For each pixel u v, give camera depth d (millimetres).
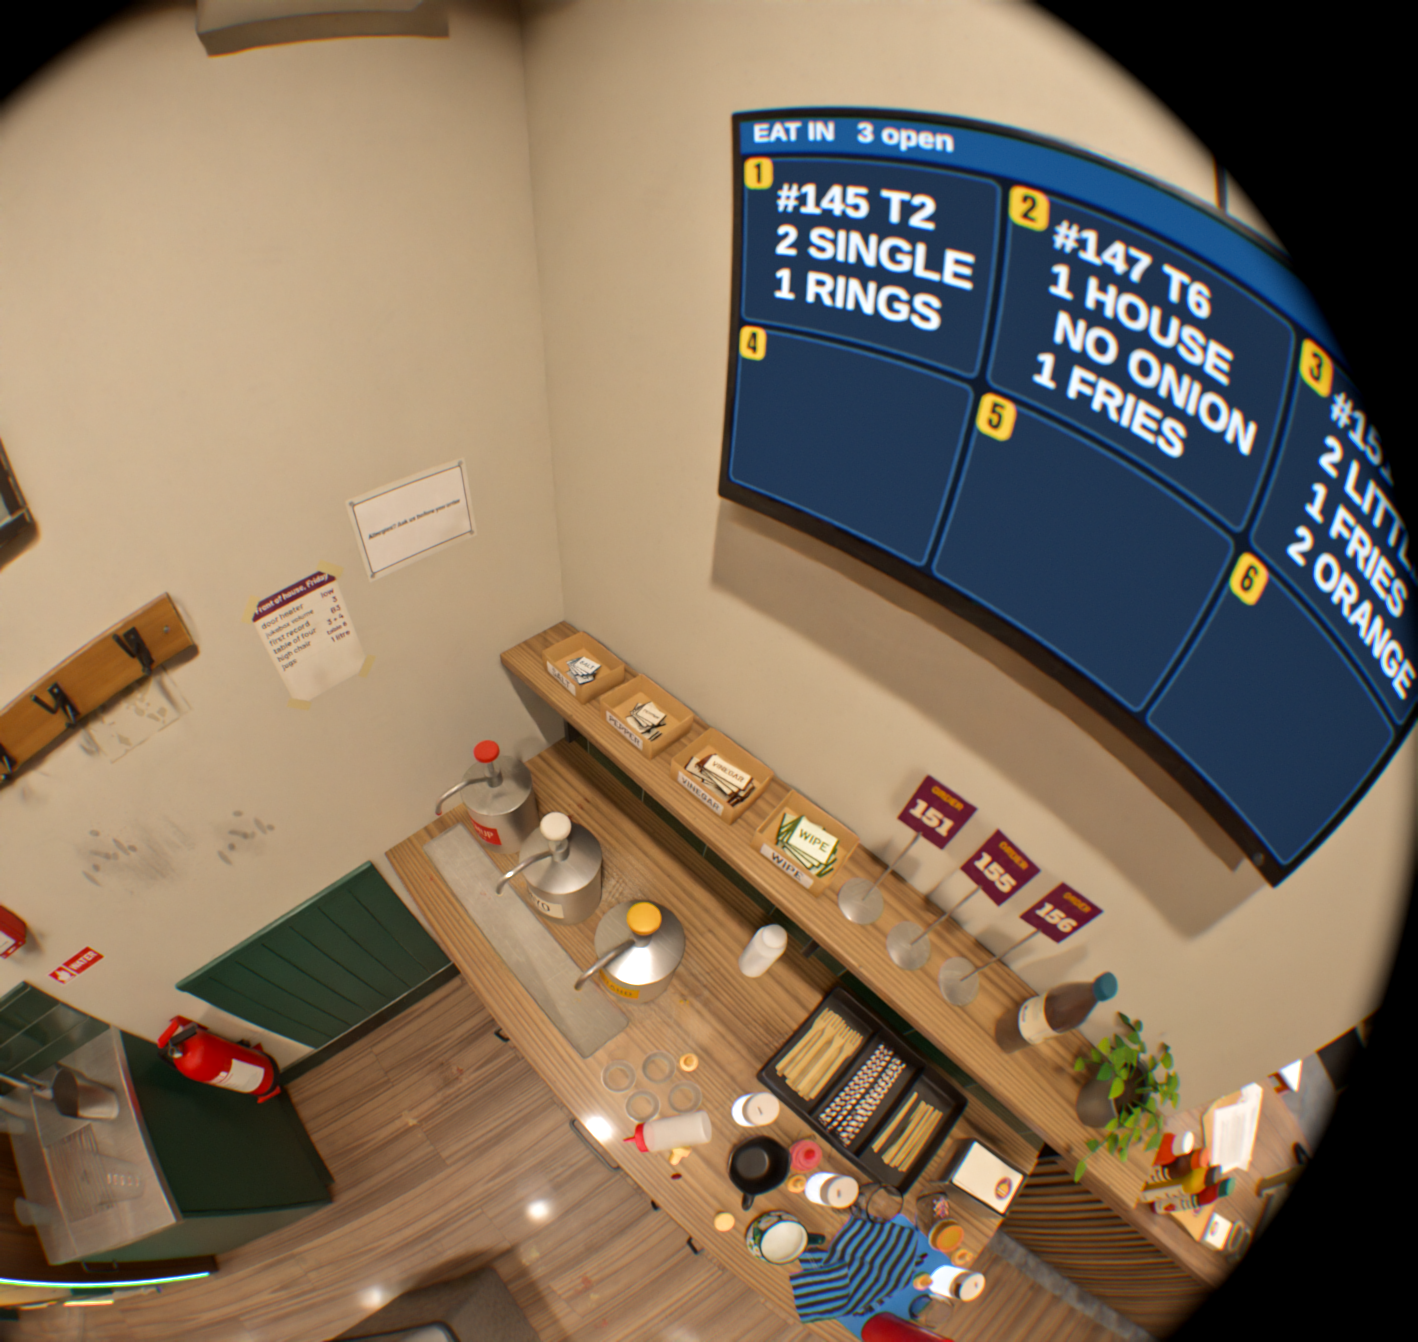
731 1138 705
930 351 268
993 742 468
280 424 541
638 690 940
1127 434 174
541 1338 848
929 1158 572
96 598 478
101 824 622
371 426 630
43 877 558
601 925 849
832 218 248
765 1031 839
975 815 526
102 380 338
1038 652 320
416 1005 1716
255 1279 859
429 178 420
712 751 845
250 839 878
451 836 1176
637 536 806
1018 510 281
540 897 942
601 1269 1040
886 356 299
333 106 267
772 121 207
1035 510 269
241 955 987
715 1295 934
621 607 945
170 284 323
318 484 631
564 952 979
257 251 368
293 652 753
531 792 1072
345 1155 1294
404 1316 672
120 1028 814
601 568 930
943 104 126
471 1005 1721
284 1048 1342
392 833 1155
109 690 536
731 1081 781
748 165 256
